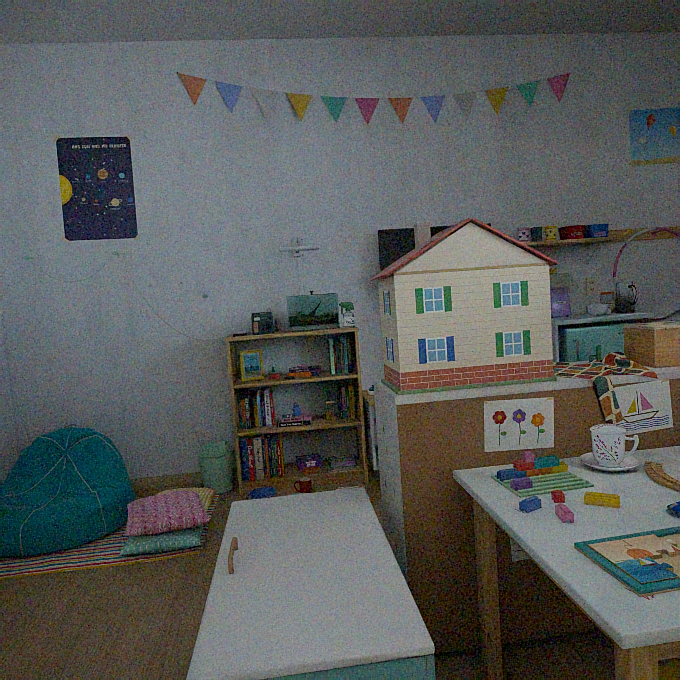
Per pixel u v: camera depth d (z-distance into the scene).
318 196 3.273
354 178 3.290
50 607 1.992
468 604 1.535
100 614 1.921
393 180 3.318
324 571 1.209
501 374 1.525
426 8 2.963
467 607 1.535
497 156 3.382
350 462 3.187
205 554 2.334
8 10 2.697
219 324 3.260
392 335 1.549
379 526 1.426
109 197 3.134
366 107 3.255
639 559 0.918
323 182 3.271
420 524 1.502
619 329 3.055
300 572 1.212
